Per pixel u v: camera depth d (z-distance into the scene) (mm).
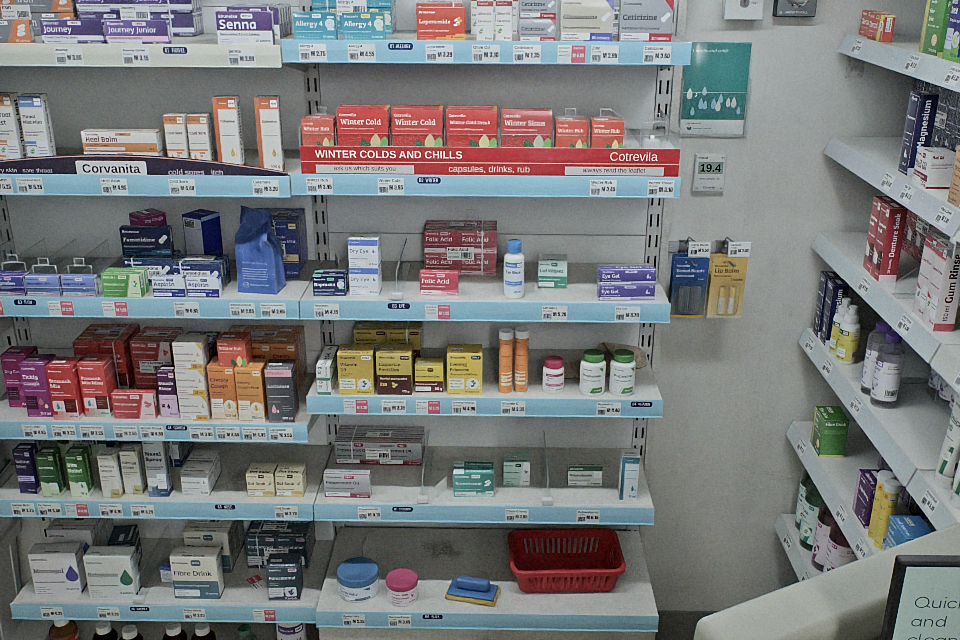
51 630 2395
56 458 2179
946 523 1569
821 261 2275
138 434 2116
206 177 1903
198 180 1906
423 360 2113
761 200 2224
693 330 2344
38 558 2286
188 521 2534
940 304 1645
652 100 2118
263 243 1997
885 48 1846
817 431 2253
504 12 1815
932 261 1673
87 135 1929
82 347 2211
